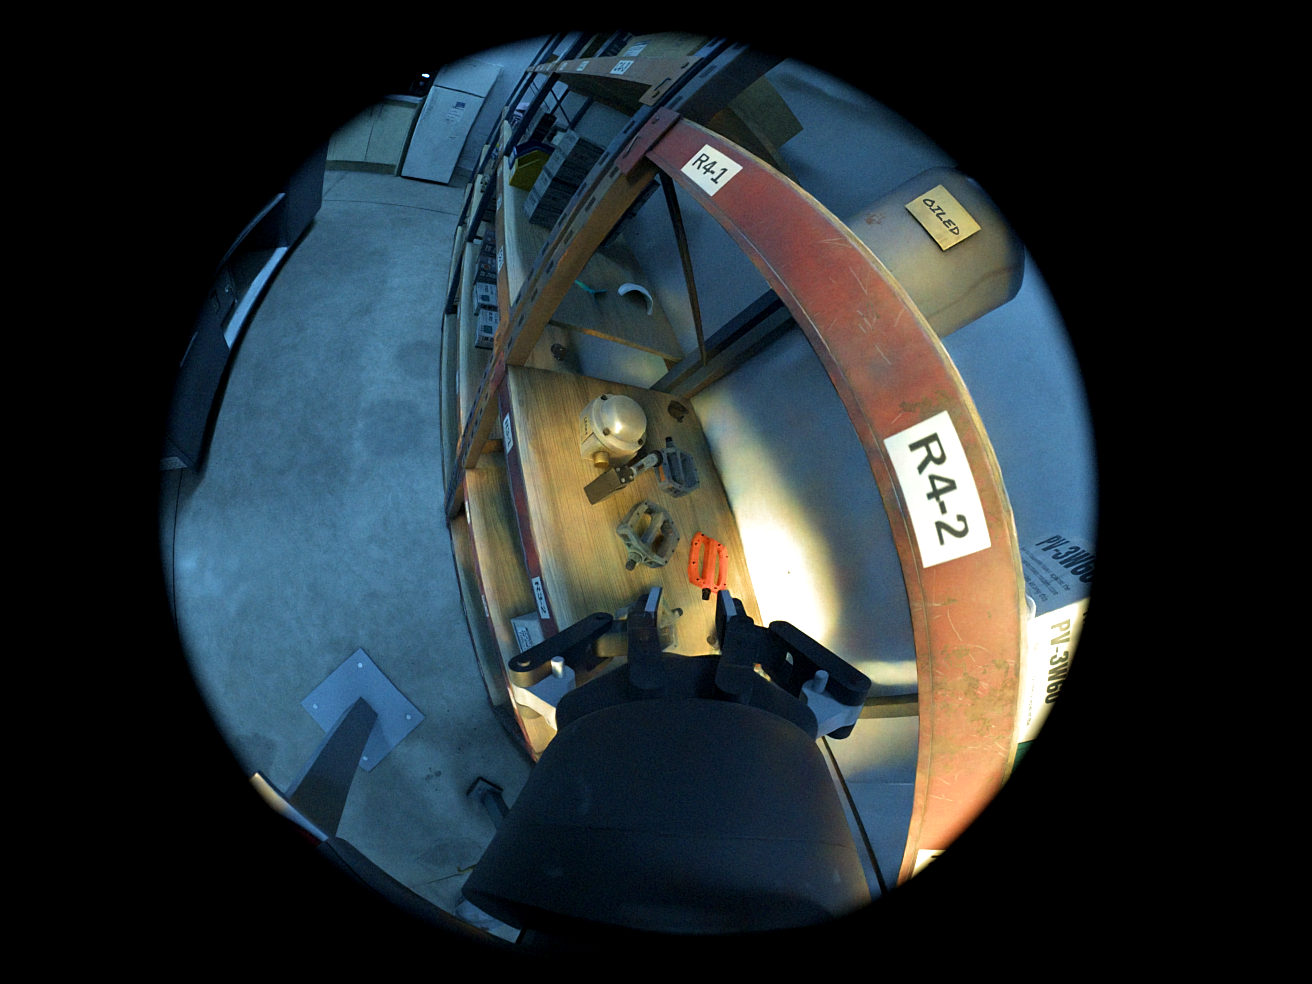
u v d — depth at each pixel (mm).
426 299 1451
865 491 480
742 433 684
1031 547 130
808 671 94
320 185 699
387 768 680
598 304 597
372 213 1274
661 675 85
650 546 505
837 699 77
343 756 373
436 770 794
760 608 674
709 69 94
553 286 334
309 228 907
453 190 1896
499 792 870
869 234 128
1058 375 149
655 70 134
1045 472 199
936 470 84
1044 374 173
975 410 69
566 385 512
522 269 492
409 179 1576
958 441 76
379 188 1339
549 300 356
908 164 220
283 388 823
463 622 1124
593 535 445
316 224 944
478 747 940
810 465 565
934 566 86
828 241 100
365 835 457
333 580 838
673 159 156
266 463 733
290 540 755
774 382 606
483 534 737
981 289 93
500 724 1039
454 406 1266
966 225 70
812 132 336
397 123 921
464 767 866
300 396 883
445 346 1316
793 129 265
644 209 826
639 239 866
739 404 682
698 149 137
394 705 811
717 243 646
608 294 639
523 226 551
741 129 210
